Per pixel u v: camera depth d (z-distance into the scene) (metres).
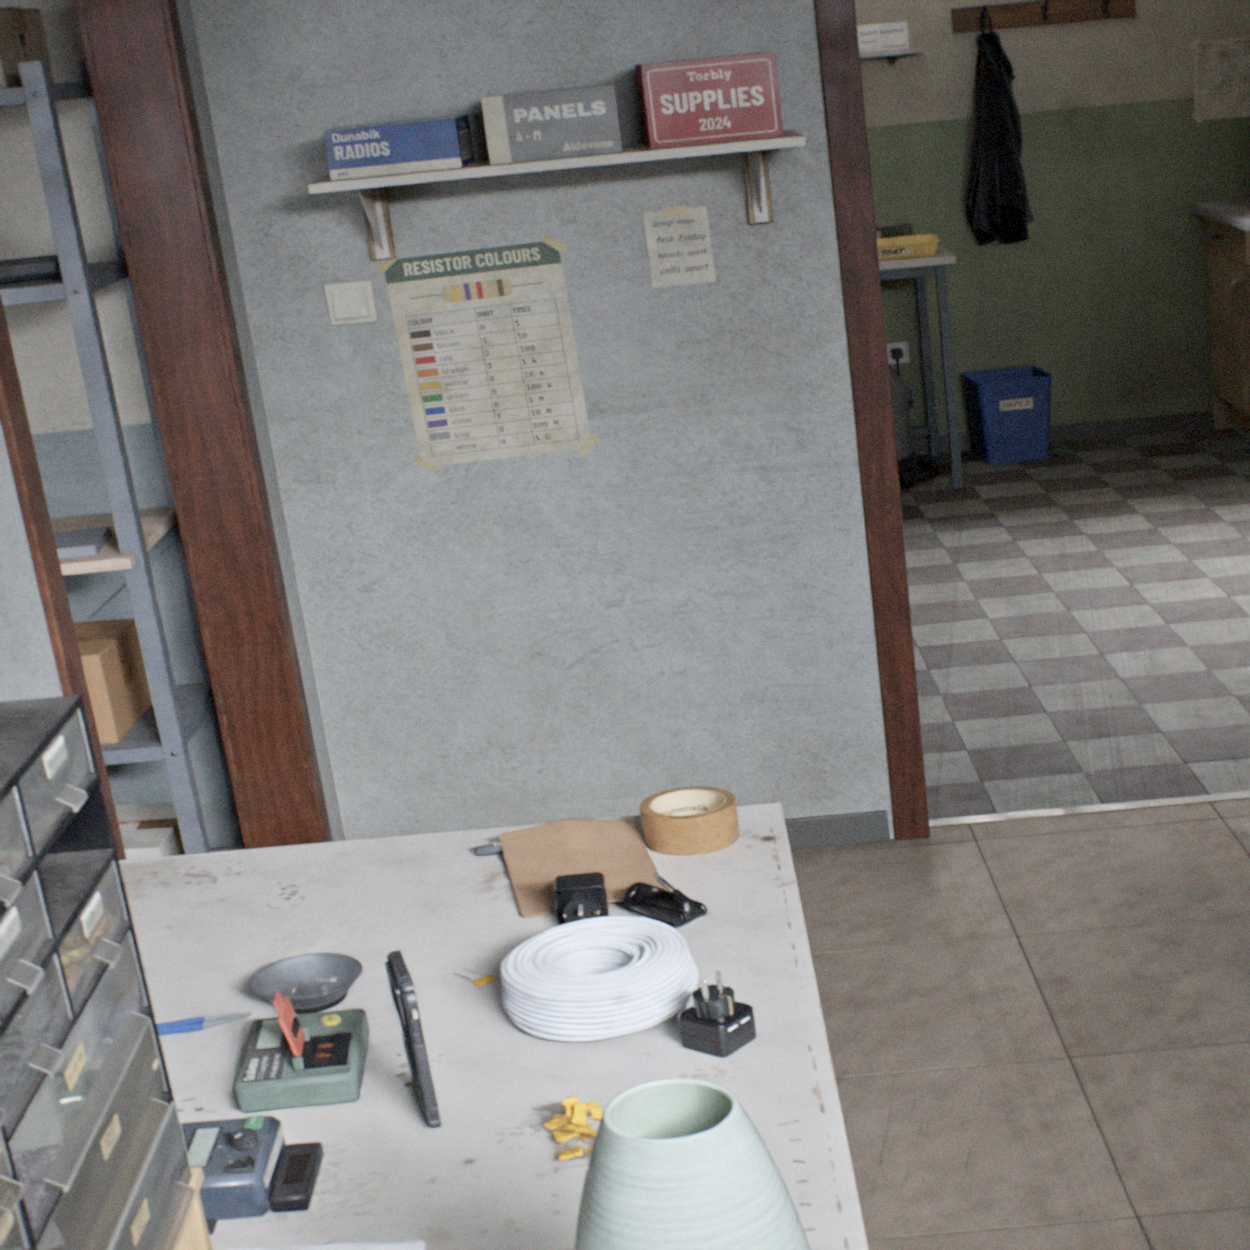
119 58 3.365
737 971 1.975
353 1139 1.733
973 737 4.595
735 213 3.684
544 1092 1.781
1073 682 4.901
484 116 3.421
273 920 2.203
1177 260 7.388
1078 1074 3.106
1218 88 7.193
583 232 3.694
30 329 3.747
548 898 2.176
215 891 2.298
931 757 4.497
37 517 2.352
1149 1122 2.952
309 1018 1.893
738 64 3.398
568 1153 1.665
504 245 3.701
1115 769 4.322
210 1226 1.614
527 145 3.436
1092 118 7.229
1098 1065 3.126
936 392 7.540
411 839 2.395
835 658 3.953
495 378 3.777
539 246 3.700
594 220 3.687
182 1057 1.910
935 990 3.421
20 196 3.671
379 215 3.658
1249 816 4.005
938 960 3.528
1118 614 5.403
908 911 3.735
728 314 3.742
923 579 5.921
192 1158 1.641
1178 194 7.313
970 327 7.464
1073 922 3.621
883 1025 3.319
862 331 3.740
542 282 3.721
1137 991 3.346
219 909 2.246
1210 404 7.556
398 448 3.820
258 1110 1.785
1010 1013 3.316
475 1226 1.585
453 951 2.082
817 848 4.062
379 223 3.663
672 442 3.817
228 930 2.188
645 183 3.667
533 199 3.675
